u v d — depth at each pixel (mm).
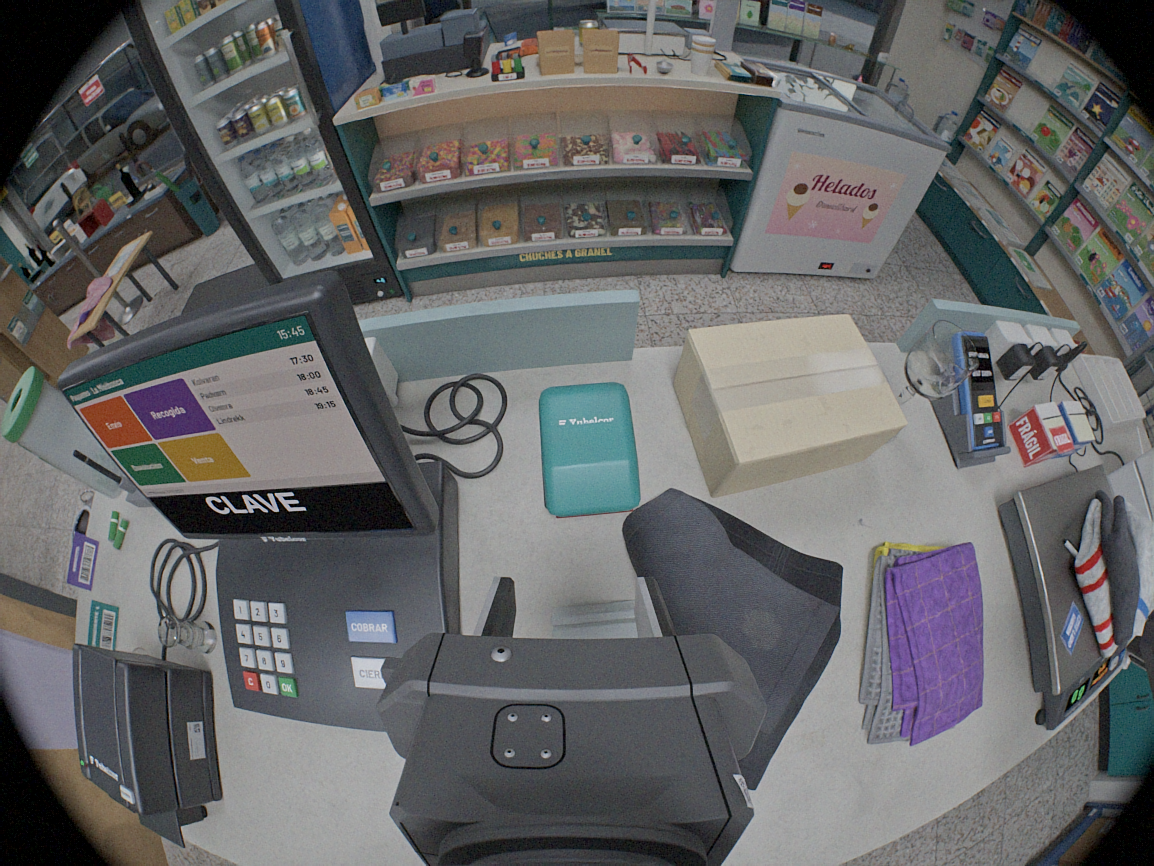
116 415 199
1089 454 487
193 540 419
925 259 2037
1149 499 339
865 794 312
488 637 126
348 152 1084
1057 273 1424
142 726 214
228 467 253
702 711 102
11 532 1134
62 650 239
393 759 335
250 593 348
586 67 994
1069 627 313
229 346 187
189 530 306
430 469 406
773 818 311
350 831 292
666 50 1106
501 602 167
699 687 108
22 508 1223
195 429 223
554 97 1272
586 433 303
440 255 1583
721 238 1640
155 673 260
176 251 2155
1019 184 1457
